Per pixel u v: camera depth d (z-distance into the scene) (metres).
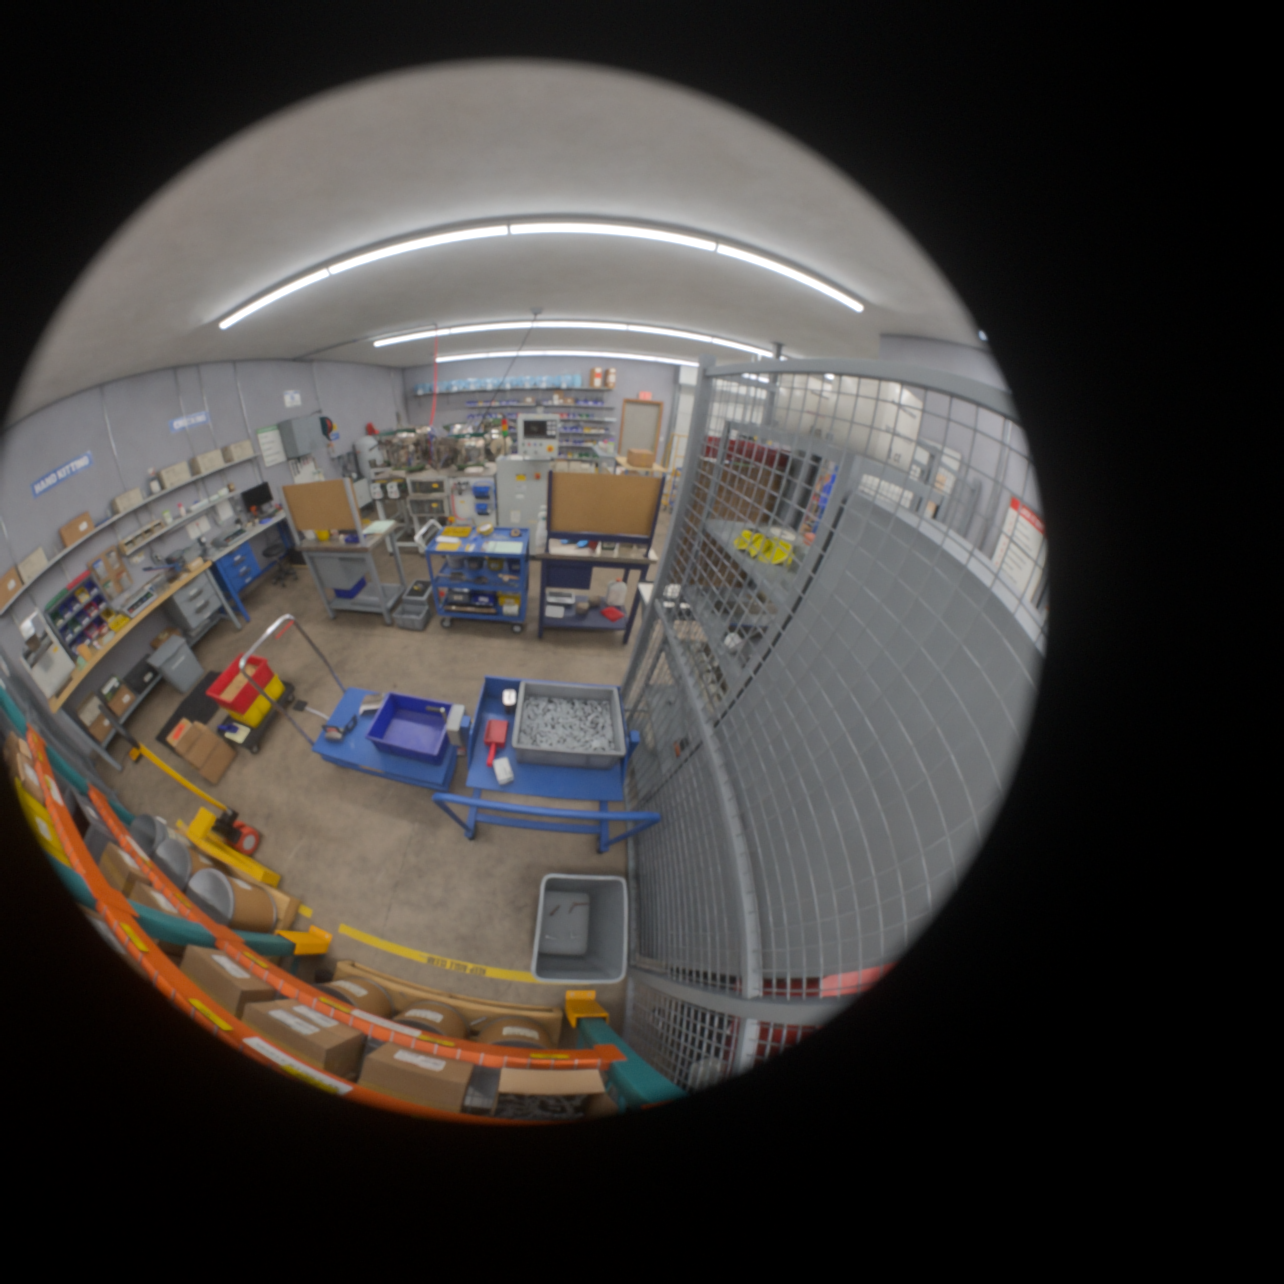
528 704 1.288
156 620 2.107
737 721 0.733
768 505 1.069
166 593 1.868
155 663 1.741
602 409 6.762
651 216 0.859
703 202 0.616
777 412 0.669
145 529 1.905
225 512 2.944
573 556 2.133
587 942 0.898
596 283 1.946
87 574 1.221
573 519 2.013
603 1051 0.239
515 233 1.195
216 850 0.845
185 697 1.967
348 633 2.780
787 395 0.610
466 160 0.528
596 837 1.350
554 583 2.377
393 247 1.163
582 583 2.340
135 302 0.495
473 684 2.276
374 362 5.300
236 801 1.351
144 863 0.419
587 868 1.217
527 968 0.814
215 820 0.993
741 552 0.814
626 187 0.659
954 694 0.134
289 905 0.877
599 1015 0.482
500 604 2.766
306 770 1.630
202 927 0.336
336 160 0.360
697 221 0.789
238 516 3.154
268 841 1.199
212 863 0.824
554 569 2.303
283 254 0.913
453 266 1.624
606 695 1.265
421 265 1.540
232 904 0.605
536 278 1.918
